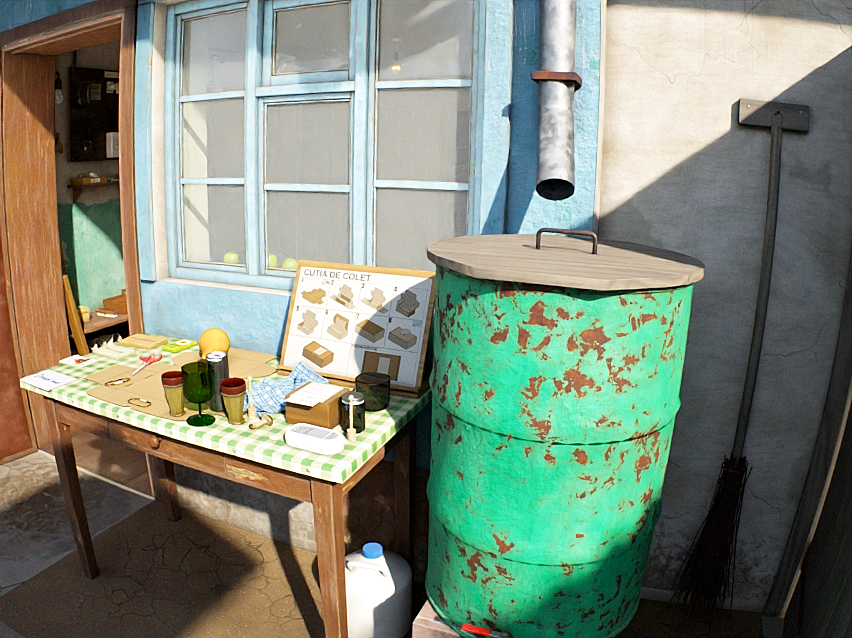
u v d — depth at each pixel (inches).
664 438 46.33
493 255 46.74
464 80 65.36
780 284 60.64
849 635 34.81
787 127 56.06
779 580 66.31
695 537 66.12
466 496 47.55
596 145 59.19
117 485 97.20
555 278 39.49
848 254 57.07
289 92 72.33
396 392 65.67
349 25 69.18
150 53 75.41
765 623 66.20
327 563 54.57
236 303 79.19
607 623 48.62
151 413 57.88
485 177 63.09
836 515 52.52
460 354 45.84
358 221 72.83
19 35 84.83
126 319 131.12
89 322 125.65
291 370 70.12
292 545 85.60
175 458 59.45
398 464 70.35
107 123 129.88
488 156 62.48
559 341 41.16
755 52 56.16
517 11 58.70
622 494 44.69
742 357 63.78
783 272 60.26
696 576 67.40
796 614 58.00
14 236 97.37
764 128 57.76
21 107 94.03
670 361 43.97
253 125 75.13
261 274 80.23
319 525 53.76
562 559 44.88
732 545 62.16
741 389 64.51
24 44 85.44
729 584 69.51
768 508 65.84
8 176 94.16
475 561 48.04
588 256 47.97
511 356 42.65
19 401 100.25
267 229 78.94
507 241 55.14
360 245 73.43
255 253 79.14
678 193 62.68
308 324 70.79
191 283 81.88
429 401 72.12
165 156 81.34
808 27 53.25
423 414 72.79
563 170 52.72
